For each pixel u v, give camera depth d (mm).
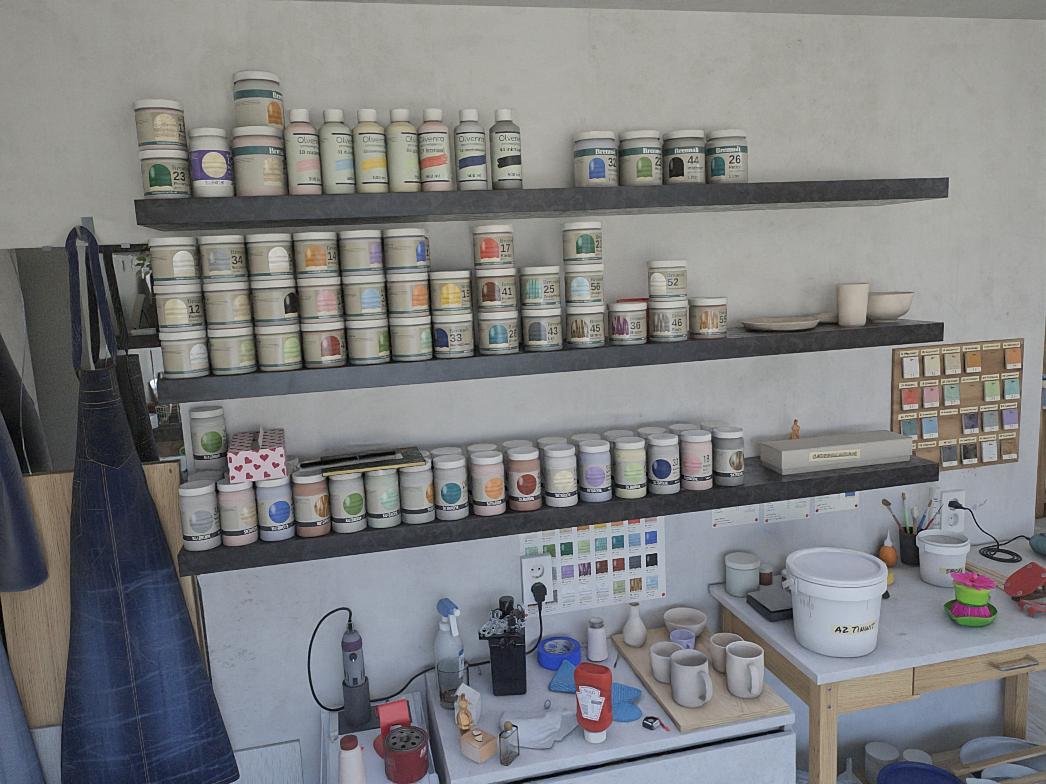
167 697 1831
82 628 1771
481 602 2141
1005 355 2402
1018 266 2391
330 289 1700
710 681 1794
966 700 2579
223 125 1830
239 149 1624
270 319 1675
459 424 2058
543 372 1820
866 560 1920
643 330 1882
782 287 2218
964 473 2451
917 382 2349
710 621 2315
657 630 2225
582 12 1984
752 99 2120
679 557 2262
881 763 2350
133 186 1804
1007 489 2498
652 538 2233
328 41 1857
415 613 2103
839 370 2298
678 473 1956
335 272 1711
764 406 2258
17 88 1725
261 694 2037
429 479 1816
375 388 1995
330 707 2061
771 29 2105
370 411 2000
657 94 2058
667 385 2179
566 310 1865
